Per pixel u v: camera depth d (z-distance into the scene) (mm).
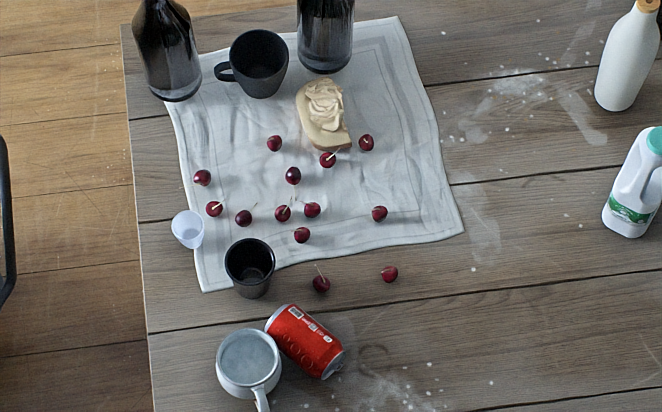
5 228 2641
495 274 2137
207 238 2153
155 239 2153
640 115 2259
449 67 2292
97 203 3067
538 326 2102
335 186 2195
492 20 2332
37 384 2889
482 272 2138
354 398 2050
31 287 2981
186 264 2136
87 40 3244
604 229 2172
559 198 2193
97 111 3165
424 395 2053
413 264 2142
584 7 2345
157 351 2076
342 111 2192
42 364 2908
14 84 3191
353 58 2295
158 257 2140
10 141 3129
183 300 2111
